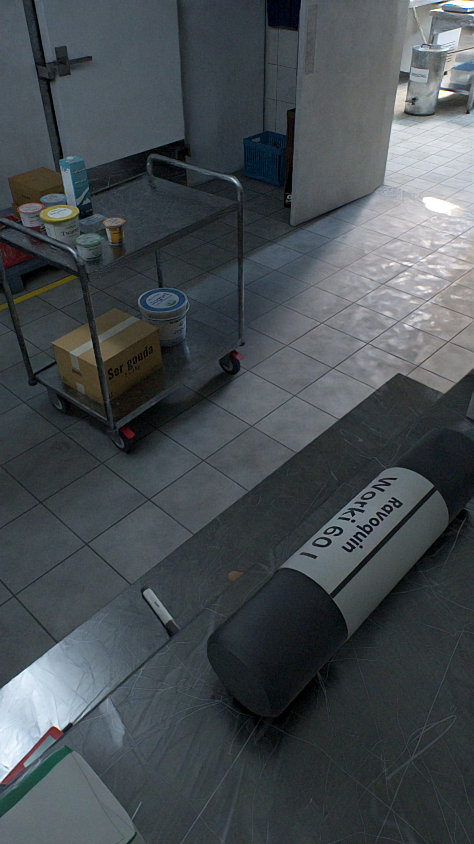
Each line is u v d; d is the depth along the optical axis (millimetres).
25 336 3357
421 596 370
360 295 3648
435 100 6369
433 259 3985
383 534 344
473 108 6629
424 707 321
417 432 481
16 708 976
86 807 241
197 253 4094
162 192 2624
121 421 2519
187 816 284
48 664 1031
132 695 327
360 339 3294
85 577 2175
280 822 282
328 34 3759
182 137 4576
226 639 298
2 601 2107
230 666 302
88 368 2512
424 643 347
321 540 343
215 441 2701
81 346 2573
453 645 346
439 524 369
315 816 284
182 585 1144
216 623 358
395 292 3669
